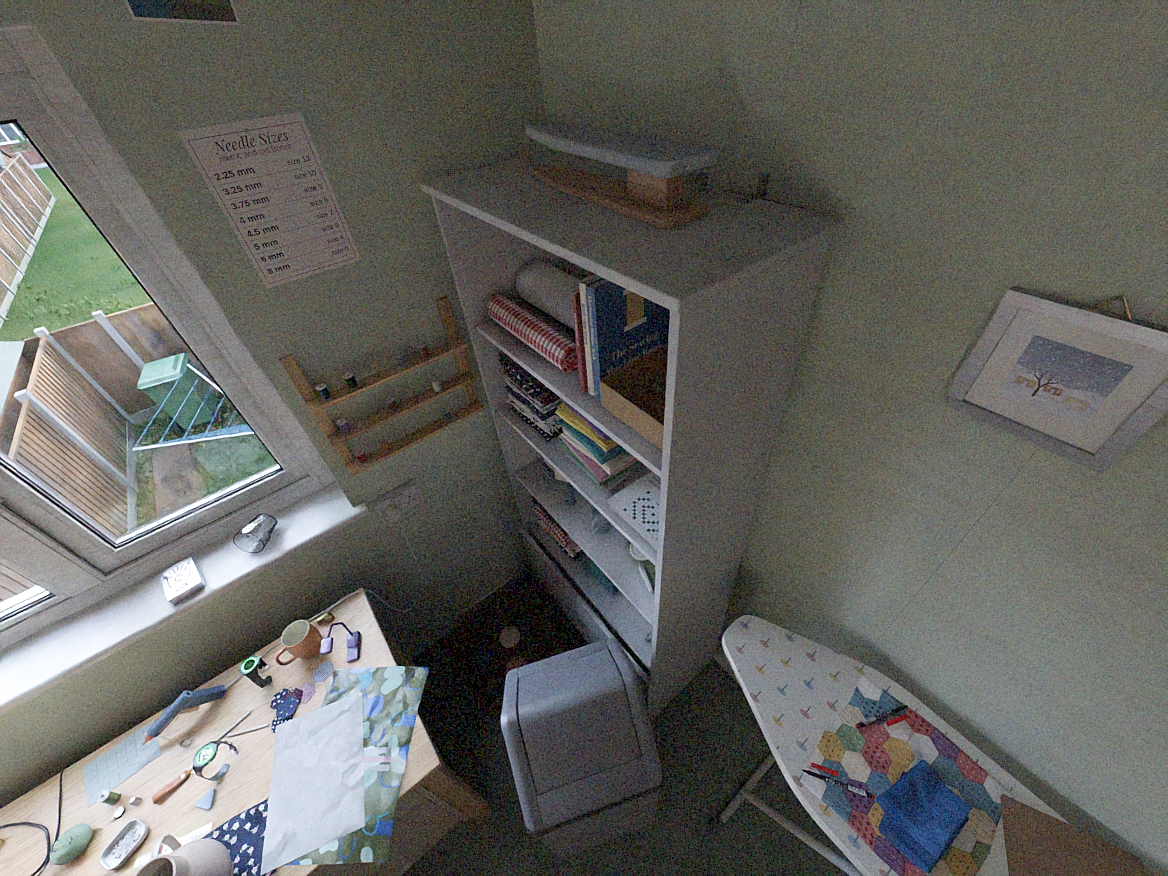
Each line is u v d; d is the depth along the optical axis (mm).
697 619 1450
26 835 1068
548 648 2012
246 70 838
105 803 1086
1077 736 842
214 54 805
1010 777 920
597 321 897
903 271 717
